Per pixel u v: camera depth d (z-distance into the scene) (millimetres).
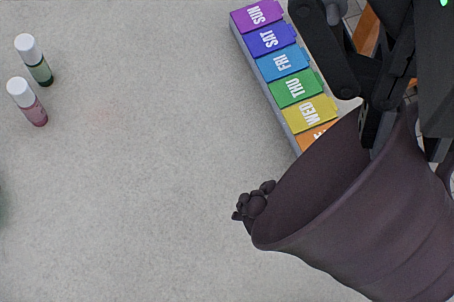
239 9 525
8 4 550
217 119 516
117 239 478
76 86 523
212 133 512
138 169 499
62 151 502
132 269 470
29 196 488
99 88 523
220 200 492
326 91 529
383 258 278
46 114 513
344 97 257
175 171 499
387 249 276
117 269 470
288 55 511
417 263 280
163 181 496
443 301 292
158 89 525
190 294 465
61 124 511
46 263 470
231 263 474
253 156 506
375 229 269
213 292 466
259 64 507
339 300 467
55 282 465
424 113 144
